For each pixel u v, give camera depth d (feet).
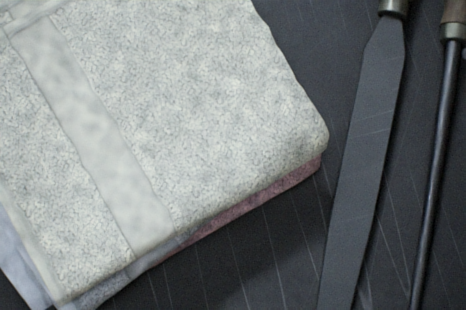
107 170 1.979
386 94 2.141
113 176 1.974
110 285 1.983
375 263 2.092
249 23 2.040
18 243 1.999
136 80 2.025
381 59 2.157
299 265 2.091
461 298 2.075
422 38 2.211
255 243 2.103
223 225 2.084
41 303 1.989
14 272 2.000
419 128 2.162
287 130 1.979
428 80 2.188
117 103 2.013
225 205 1.967
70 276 1.917
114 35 2.048
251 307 2.071
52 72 2.029
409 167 2.141
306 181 2.134
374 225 2.111
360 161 2.112
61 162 1.984
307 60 2.199
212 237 2.106
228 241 2.104
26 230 1.952
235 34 2.040
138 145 1.992
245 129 1.991
